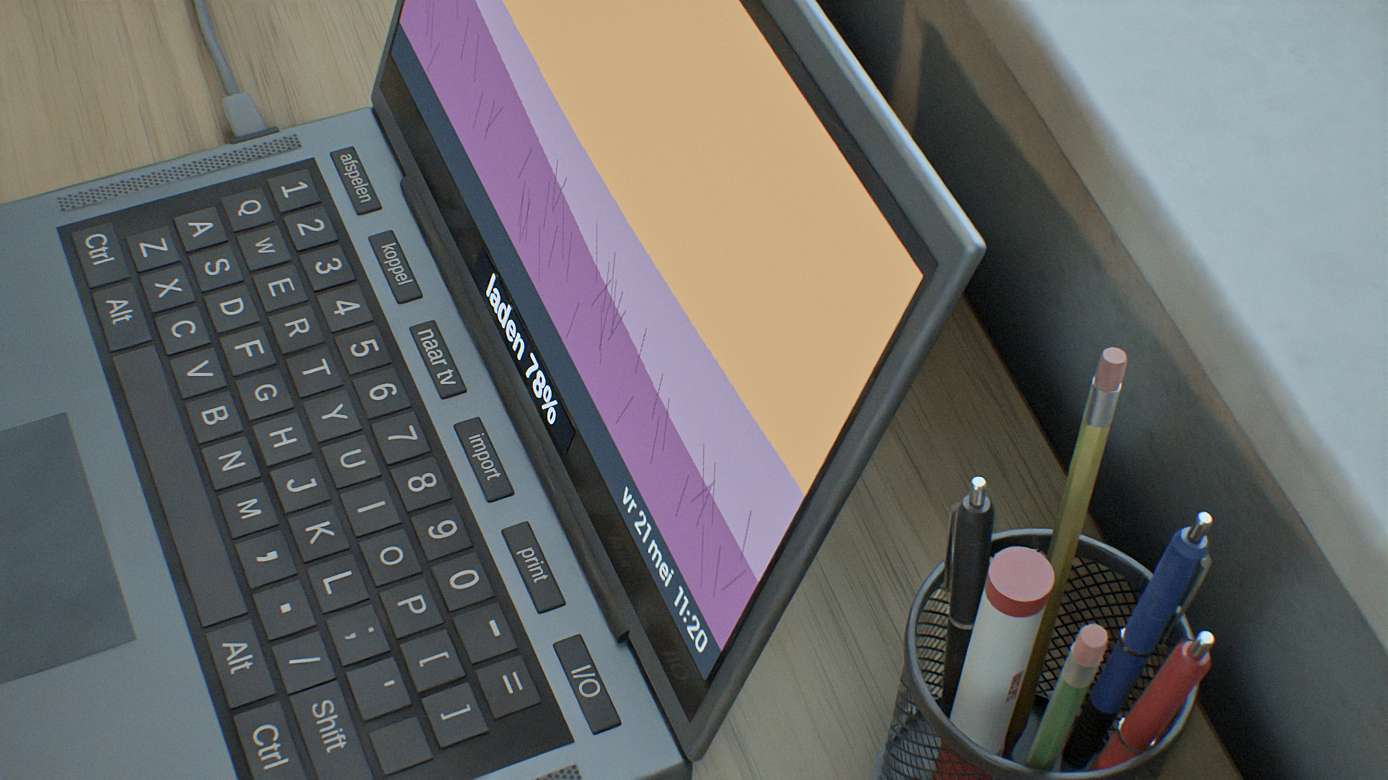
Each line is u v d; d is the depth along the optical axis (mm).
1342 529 562
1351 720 637
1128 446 742
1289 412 576
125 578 673
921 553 709
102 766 630
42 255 761
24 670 650
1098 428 553
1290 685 669
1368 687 622
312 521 688
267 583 673
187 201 780
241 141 801
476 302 742
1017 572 538
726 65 580
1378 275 607
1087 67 660
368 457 706
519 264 707
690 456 616
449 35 742
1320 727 657
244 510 690
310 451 707
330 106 837
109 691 647
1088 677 498
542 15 676
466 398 725
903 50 856
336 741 637
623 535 658
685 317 612
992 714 579
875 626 690
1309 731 664
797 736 663
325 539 684
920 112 855
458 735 639
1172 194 626
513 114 701
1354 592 564
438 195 763
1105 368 539
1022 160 769
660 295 624
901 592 698
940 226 502
